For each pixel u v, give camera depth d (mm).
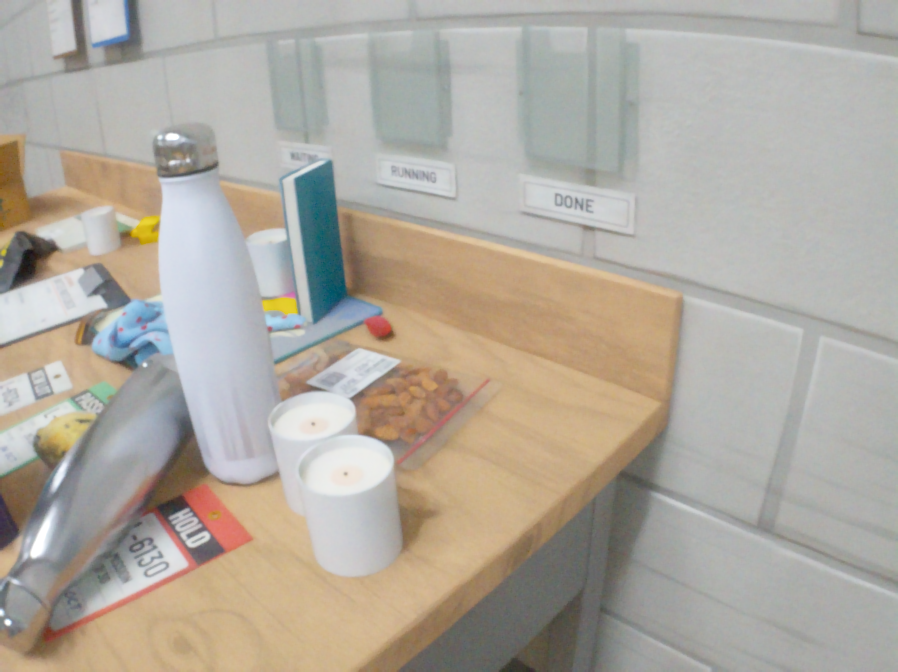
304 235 687
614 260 566
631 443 529
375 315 742
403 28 635
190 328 423
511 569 436
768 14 397
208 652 346
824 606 522
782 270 462
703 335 530
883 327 418
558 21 516
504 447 519
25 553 350
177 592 389
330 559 398
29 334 750
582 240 583
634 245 546
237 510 462
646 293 535
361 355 598
